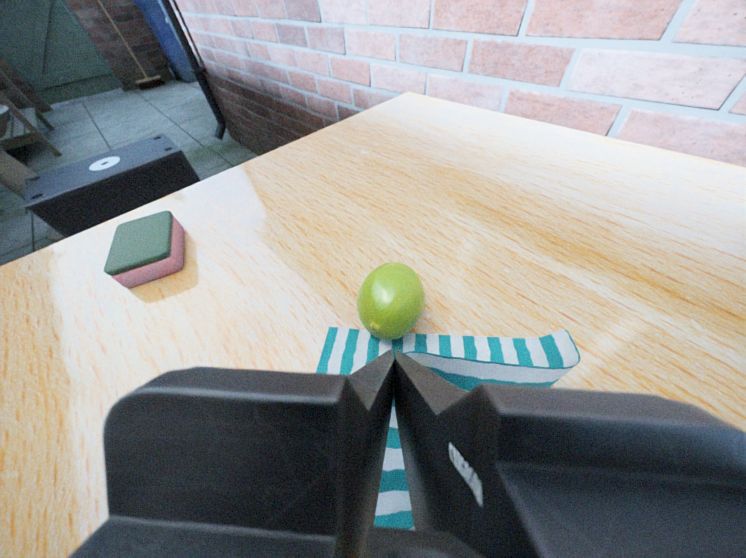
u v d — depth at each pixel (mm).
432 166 434
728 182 346
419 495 62
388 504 133
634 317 238
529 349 224
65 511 183
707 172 363
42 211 1174
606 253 287
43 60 3171
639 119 475
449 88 693
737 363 207
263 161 495
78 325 284
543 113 573
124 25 3443
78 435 213
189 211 407
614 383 205
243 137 2138
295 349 245
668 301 245
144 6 3104
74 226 1268
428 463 56
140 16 3491
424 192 389
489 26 559
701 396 195
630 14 421
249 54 1347
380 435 70
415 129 530
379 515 131
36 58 3134
